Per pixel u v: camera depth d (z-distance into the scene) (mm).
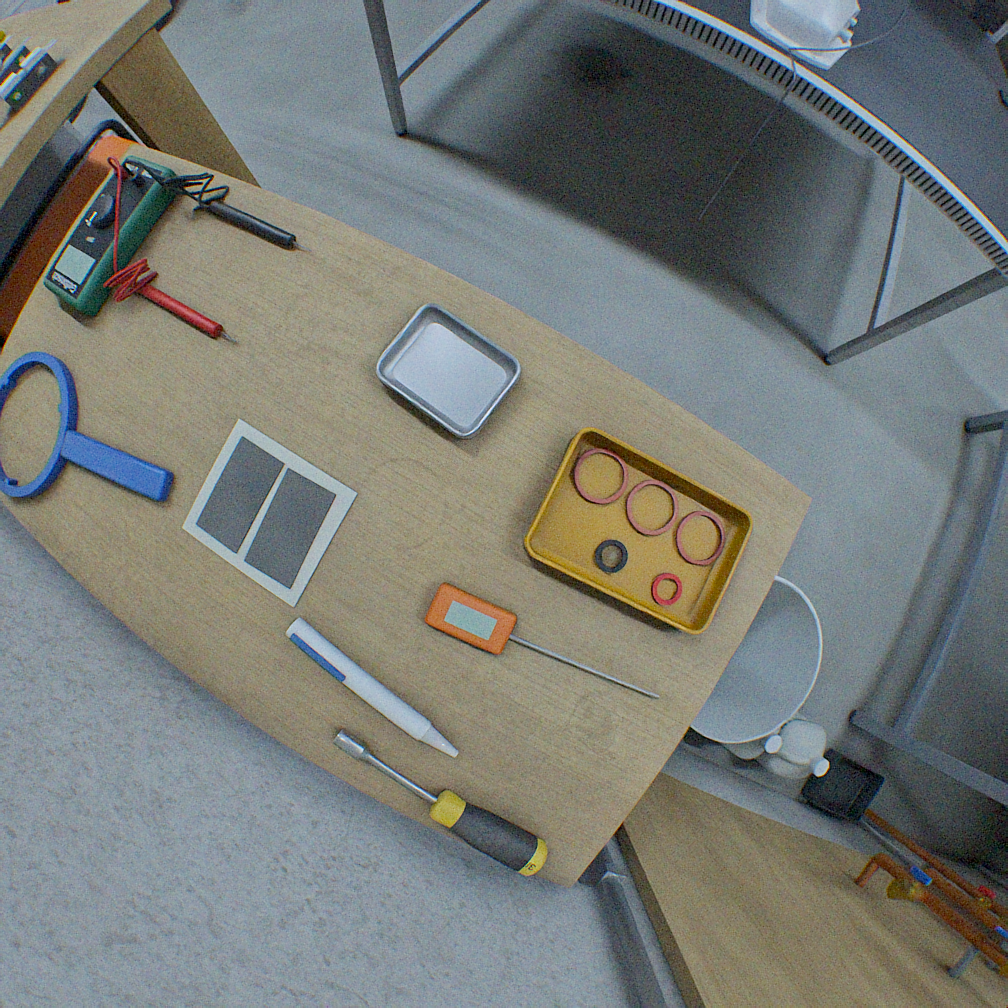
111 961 118
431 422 369
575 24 1224
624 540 365
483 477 368
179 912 172
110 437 365
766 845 646
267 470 362
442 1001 201
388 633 363
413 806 359
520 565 366
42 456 363
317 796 339
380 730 361
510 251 1189
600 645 365
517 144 1201
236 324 369
